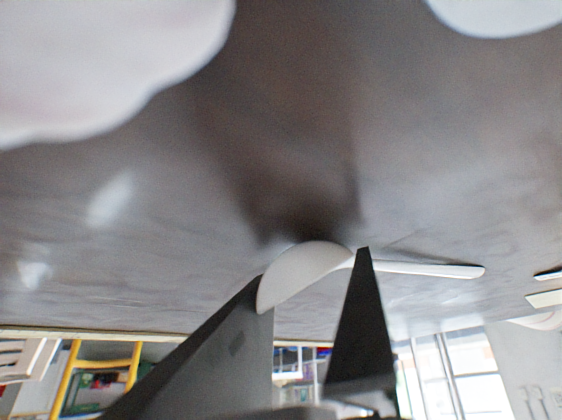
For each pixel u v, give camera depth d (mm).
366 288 115
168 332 339
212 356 117
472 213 157
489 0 64
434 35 73
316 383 5406
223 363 121
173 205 125
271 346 157
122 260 165
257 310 142
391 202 139
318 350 5612
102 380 6695
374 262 183
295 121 92
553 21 70
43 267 163
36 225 128
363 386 70
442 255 207
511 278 279
